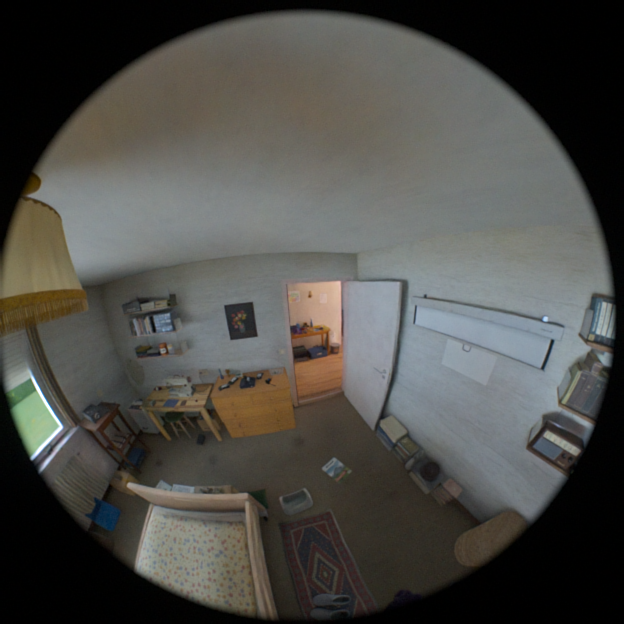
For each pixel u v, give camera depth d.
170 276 1.426
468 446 0.595
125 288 1.231
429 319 1.074
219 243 1.030
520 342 0.384
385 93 0.082
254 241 1.144
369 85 0.074
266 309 1.857
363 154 0.269
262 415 1.647
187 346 1.655
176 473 0.922
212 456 1.298
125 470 0.618
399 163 0.276
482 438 0.509
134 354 1.414
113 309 1.203
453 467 0.644
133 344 1.391
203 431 1.659
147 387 1.545
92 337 0.893
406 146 0.205
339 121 0.169
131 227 0.386
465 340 0.764
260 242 1.200
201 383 1.800
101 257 0.475
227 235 0.888
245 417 1.587
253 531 0.344
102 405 0.715
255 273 1.727
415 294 1.227
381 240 1.235
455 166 0.205
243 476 1.115
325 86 0.088
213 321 1.700
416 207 0.528
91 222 0.200
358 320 1.907
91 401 0.660
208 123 0.132
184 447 1.314
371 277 1.823
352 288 1.947
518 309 0.408
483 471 0.379
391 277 1.495
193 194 0.366
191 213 0.489
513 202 0.194
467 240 0.663
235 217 0.643
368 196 0.505
